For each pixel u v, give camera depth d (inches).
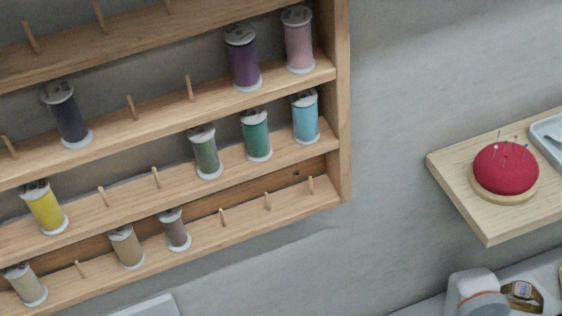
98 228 26.09
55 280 29.10
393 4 26.36
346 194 30.45
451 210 38.63
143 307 33.74
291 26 23.22
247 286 36.41
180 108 24.25
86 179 26.85
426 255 41.21
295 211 30.27
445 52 29.33
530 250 45.86
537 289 44.88
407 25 27.41
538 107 34.69
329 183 31.11
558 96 34.65
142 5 22.42
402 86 29.84
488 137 34.21
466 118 33.15
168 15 21.54
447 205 38.10
